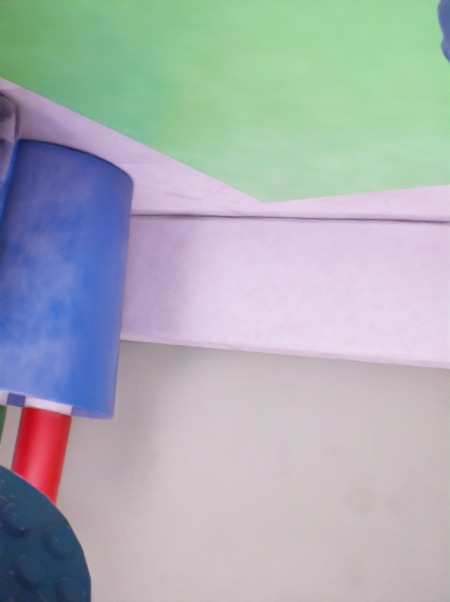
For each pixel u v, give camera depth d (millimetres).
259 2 195
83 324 328
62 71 246
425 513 341
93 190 338
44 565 80
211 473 383
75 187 333
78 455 414
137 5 204
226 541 373
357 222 361
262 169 296
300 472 367
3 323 315
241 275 377
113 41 224
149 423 402
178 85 244
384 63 212
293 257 369
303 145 270
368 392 362
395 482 349
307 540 358
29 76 253
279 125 259
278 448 373
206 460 386
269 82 233
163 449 396
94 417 369
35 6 212
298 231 371
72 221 331
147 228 403
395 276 348
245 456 378
